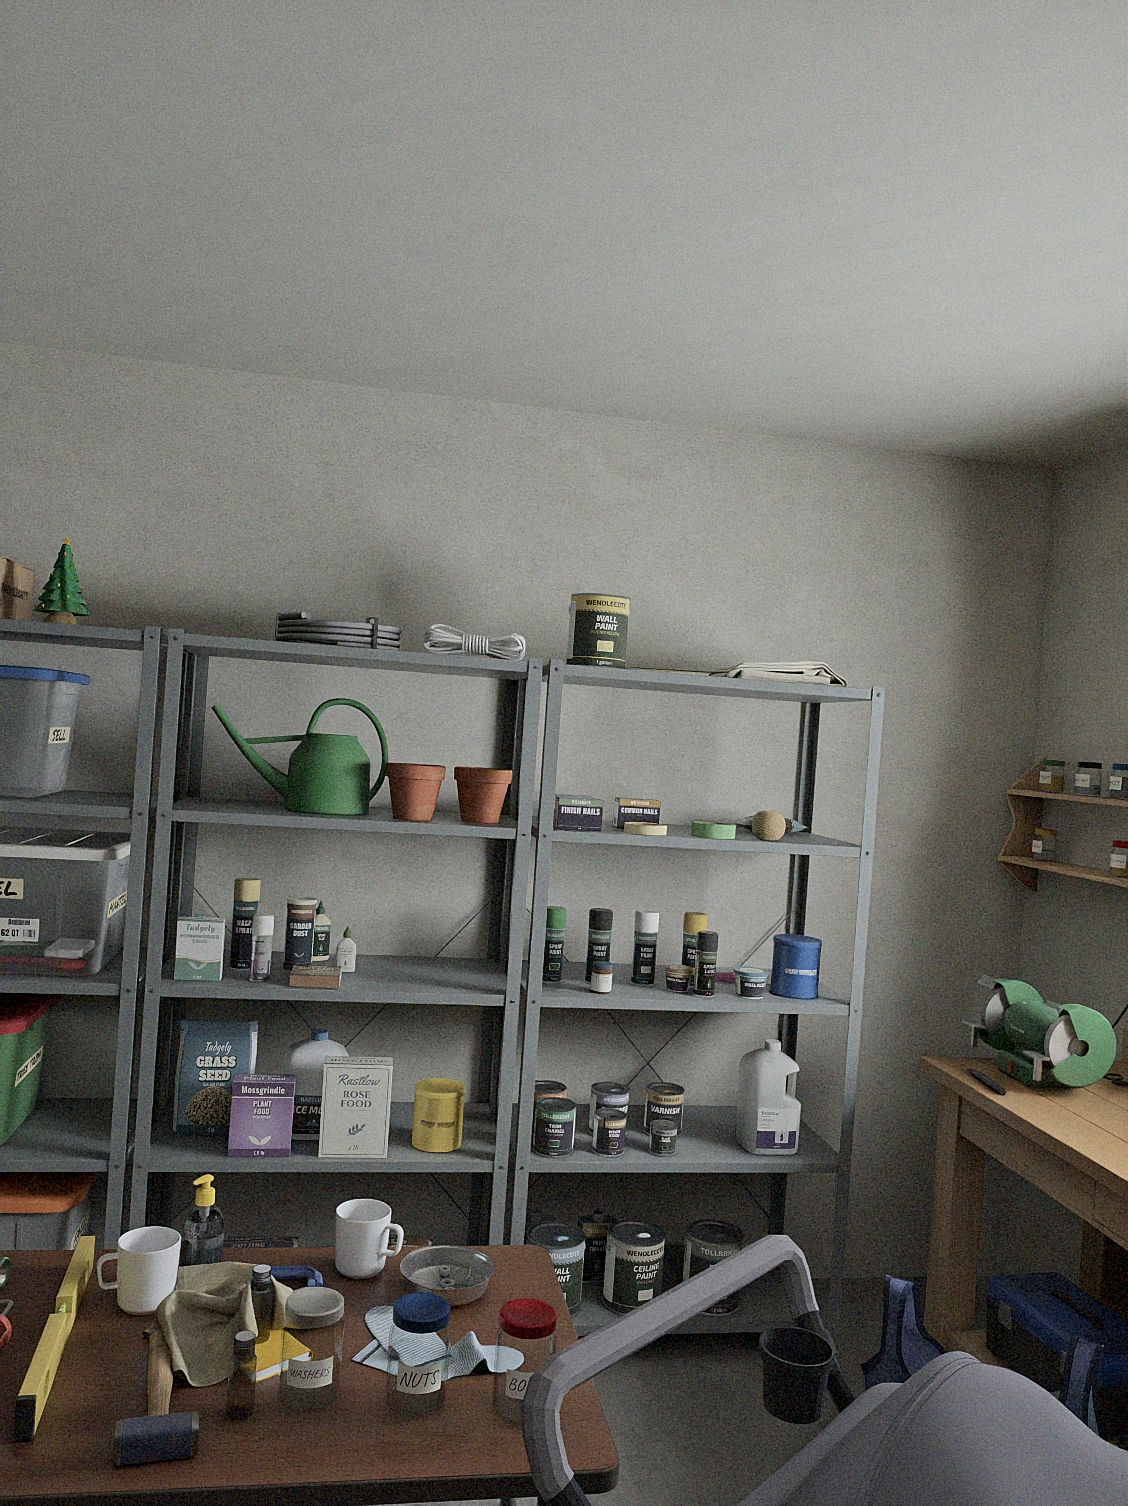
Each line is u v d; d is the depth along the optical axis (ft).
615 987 9.966
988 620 11.737
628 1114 10.814
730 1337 10.274
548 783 9.392
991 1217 11.880
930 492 11.597
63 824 10.212
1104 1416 7.932
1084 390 9.331
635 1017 11.169
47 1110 9.851
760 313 8.169
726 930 11.313
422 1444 4.617
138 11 5.132
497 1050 10.938
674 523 11.137
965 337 8.355
